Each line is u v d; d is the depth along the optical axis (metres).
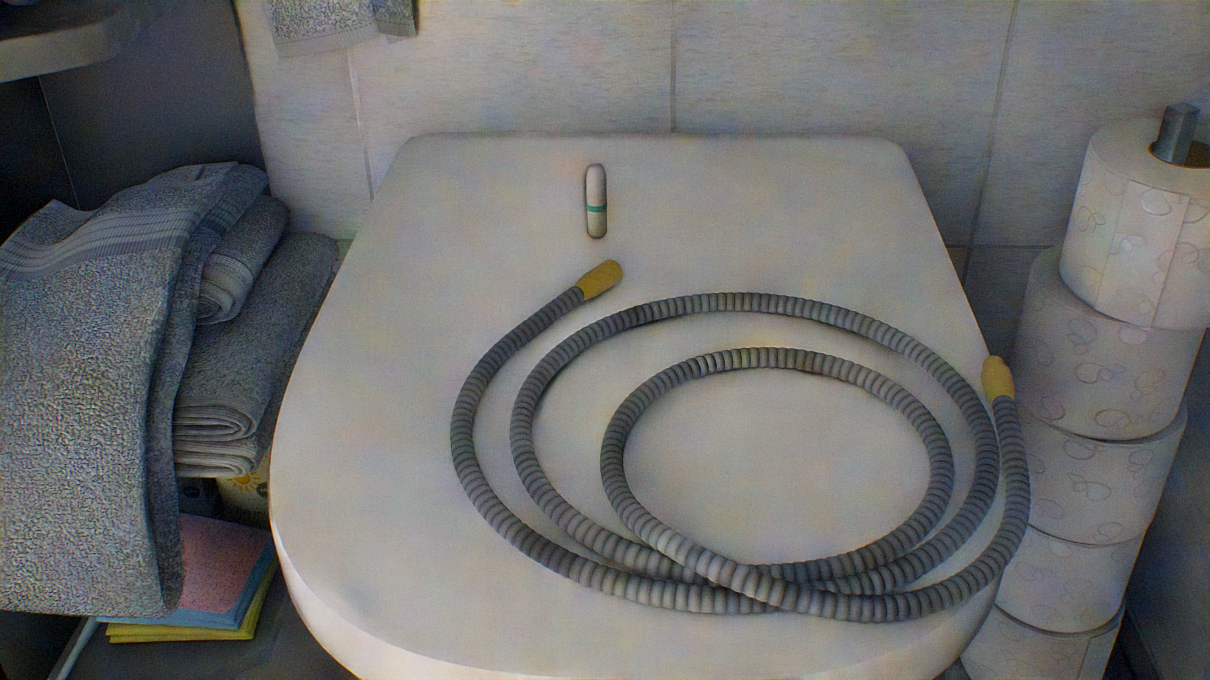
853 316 0.601
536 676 0.423
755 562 0.466
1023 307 0.788
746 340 0.601
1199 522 0.907
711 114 0.885
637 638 0.434
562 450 0.527
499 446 0.531
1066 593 0.849
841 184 0.756
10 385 0.697
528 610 0.447
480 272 0.667
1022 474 0.497
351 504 0.501
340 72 0.882
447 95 0.887
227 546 0.953
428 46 0.866
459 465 0.506
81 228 0.792
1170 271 0.683
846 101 0.873
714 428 0.539
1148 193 0.667
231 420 0.730
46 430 0.692
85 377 0.699
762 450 0.525
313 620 0.469
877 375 0.555
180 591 0.763
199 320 0.797
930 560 0.454
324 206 0.949
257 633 0.945
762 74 0.864
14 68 0.617
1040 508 0.822
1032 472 0.816
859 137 0.821
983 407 0.535
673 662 0.425
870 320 0.597
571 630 0.438
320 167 0.929
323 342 0.610
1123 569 0.845
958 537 0.463
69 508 0.707
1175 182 0.666
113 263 0.749
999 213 0.919
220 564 0.941
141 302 0.728
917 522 0.469
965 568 0.450
